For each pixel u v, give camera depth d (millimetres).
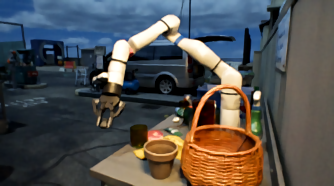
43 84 7992
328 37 278
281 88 726
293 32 564
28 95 6360
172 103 5011
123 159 719
